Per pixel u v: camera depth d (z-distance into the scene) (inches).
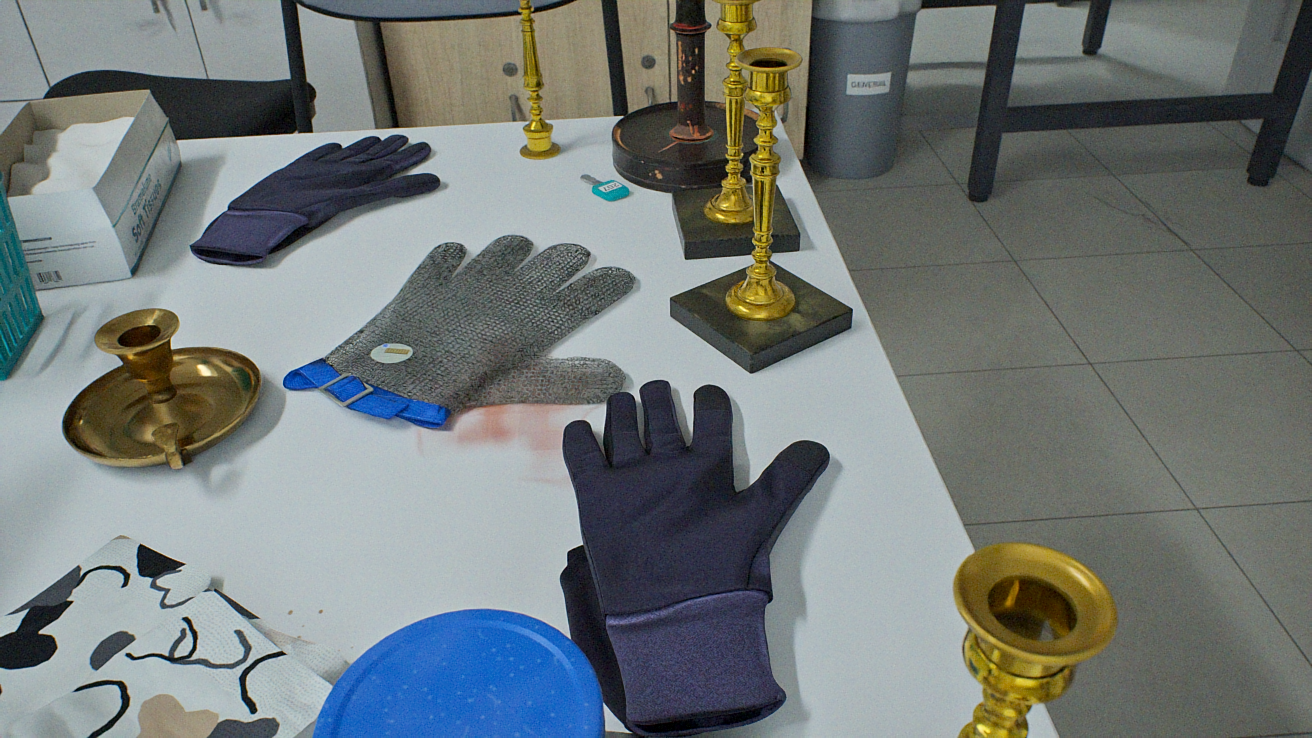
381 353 26.06
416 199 34.77
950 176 102.51
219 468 23.39
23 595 20.35
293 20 51.50
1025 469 66.01
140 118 34.30
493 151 37.95
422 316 28.34
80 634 19.22
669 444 22.66
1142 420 69.73
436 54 89.31
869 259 89.21
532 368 26.13
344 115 85.69
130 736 16.93
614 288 28.90
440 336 27.53
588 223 32.89
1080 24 141.28
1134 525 61.54
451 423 24.49
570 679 13.52
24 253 29.68
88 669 18.54
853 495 21.96
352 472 23.13
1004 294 83.72
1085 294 83.31
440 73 90.30
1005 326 79.82
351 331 28.02
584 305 28.09
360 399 24.63
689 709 16.71
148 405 24.31
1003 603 10.70
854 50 94.49
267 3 80.09
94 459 22.87
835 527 21.18
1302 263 86.25
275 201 33.02
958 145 108.75
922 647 18.58
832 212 96.84
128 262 30.66
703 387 24.70
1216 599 56.64
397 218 33.63
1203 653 53.67
